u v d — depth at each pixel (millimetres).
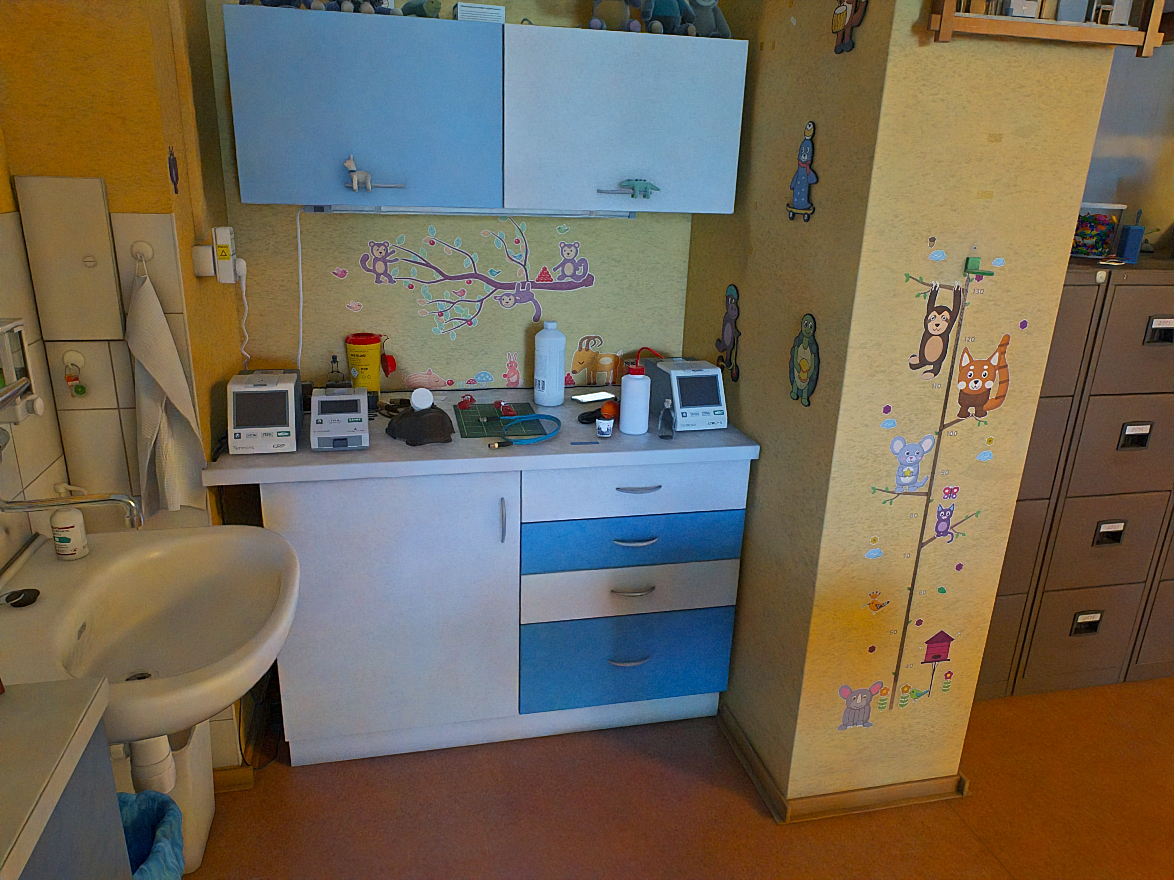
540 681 2182
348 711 2083
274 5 1863
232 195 2200
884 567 1864
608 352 2574
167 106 1644
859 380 1695
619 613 2168
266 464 1841
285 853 1881
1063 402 2222
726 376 2283
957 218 1626
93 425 1739
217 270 1821
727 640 2274
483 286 2424
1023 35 1468
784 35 1874
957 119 1560
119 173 1609
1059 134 1617
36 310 1639
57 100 1548
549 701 2208
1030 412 1816
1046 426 2236
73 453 1748
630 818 2015
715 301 2338
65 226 1601
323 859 1868
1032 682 2539
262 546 1605
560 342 2308
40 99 1542
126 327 1690
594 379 2590
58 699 1029
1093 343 2188
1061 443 2266
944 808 2080
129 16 1531
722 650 2281
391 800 2048
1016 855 1942
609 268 2490
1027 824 2037
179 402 1708
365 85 1833
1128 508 2395
